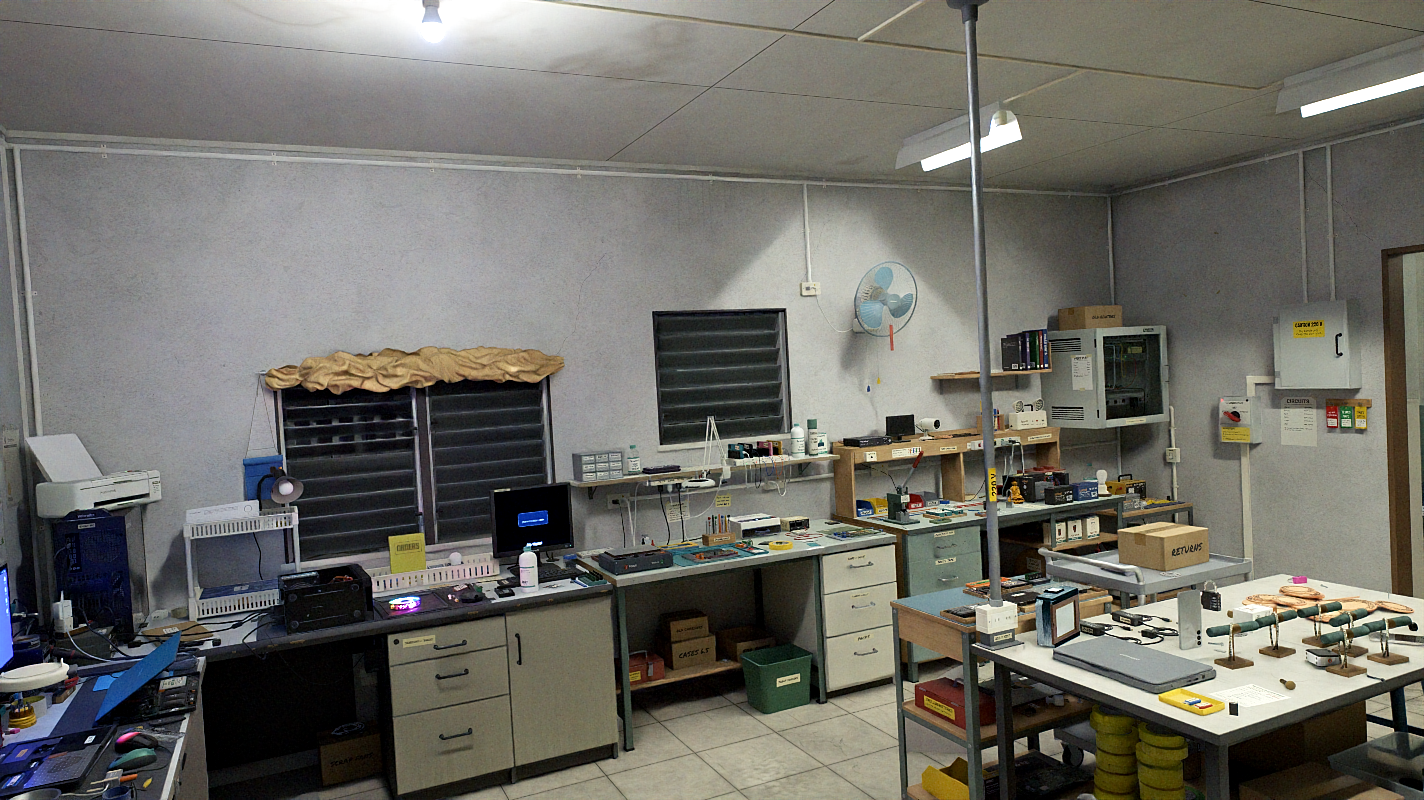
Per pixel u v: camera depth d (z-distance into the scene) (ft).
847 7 8.921
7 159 11.444
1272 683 7.625
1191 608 8.576
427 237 13.620
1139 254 19.205
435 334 13.678
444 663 11.508
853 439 16.316
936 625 9.584
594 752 12.520
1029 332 18.236
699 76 10.760
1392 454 15.100
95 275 11.843
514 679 11.892
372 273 13.291
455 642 11.564
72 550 10.425
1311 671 7.851
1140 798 9.320
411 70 10.017
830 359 16.698
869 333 16.186
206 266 12.381
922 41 10.001
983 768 10.712
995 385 18.396
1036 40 10.183
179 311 12.249
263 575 12.703
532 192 14.299
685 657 14.538
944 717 9.740
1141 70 11.524
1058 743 12.336
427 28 7.825
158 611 11.885
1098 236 19.606
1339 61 11.604
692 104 11.877
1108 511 17.581
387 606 11.787
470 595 11.981
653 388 15.199
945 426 17.854
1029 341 18.148
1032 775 10.235
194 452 12.334
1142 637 8.997
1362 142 15.225
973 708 9.167
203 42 8.918
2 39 8.600
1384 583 15.356
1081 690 7.822
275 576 12.768
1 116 10.861
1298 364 16.043
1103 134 14.869
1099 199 19.611
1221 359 17.705
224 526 11.784
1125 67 11.361
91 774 7.175
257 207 12.642
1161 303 18.808
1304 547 16.509
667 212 15.288
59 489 10.609
